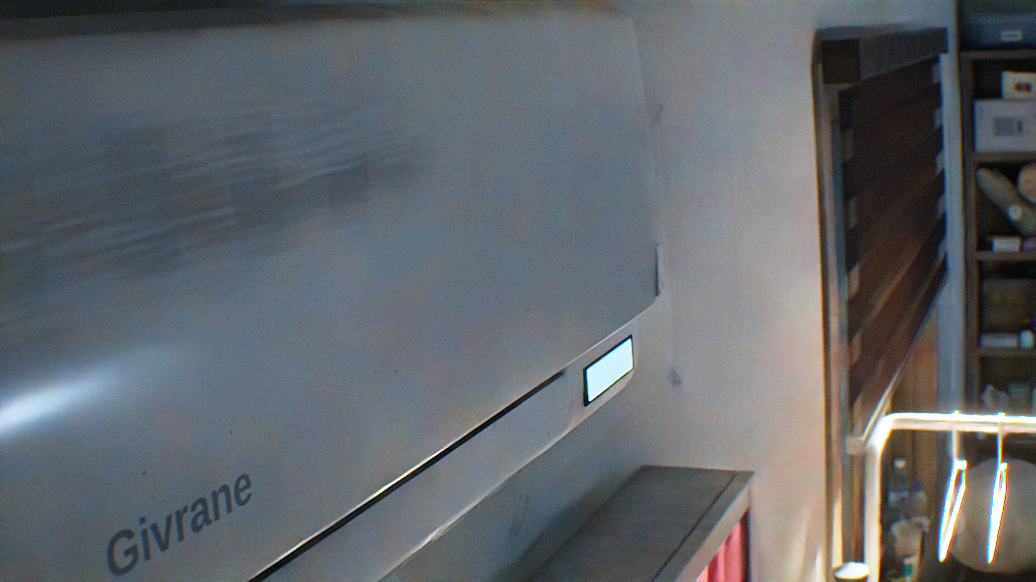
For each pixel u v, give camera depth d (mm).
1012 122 4597
